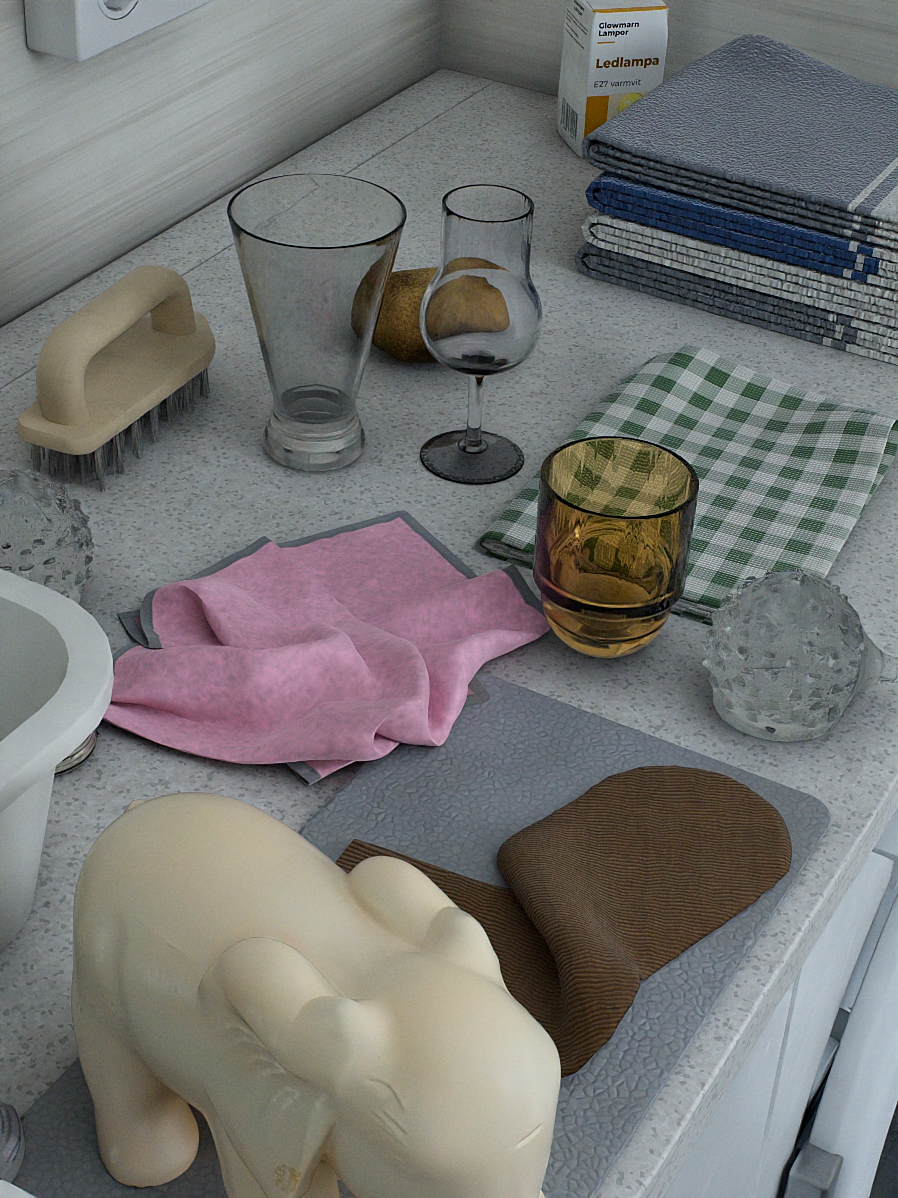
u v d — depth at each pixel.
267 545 1.068
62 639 0.808
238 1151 0.667
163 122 1.361
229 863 0.666
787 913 0.875
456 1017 0.614
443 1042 0.609
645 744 0.958
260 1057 0.639
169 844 0.675
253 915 0.653
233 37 1.402
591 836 0.898
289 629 1.017
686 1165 1.011
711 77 1.416
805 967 1.127
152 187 1.374
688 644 1.031
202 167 1.419
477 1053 0.609
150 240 1.381
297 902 0.656
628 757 0.949
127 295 1.131
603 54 1.484
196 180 1.417
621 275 1.354
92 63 1.275
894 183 1.285
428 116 1.584
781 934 0.864
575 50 1.506
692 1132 0.795
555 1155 0.757
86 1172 0.740
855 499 1.130
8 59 1.204
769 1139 1.203
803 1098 1.266
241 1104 0.654
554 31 1.607
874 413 1.190
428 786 0.925
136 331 1.198
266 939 0.635
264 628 1.004
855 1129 1.283
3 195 1.239
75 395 1.094
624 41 1.483
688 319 1.324
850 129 1.355
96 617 1.026
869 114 1.378
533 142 1.552
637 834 0.901
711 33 1.543
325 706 0.936
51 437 1.101
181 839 0.676
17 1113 0.750
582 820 0.906
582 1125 0.769
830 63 1.508
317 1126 0.631
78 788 0.919
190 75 1.371
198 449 1.162
